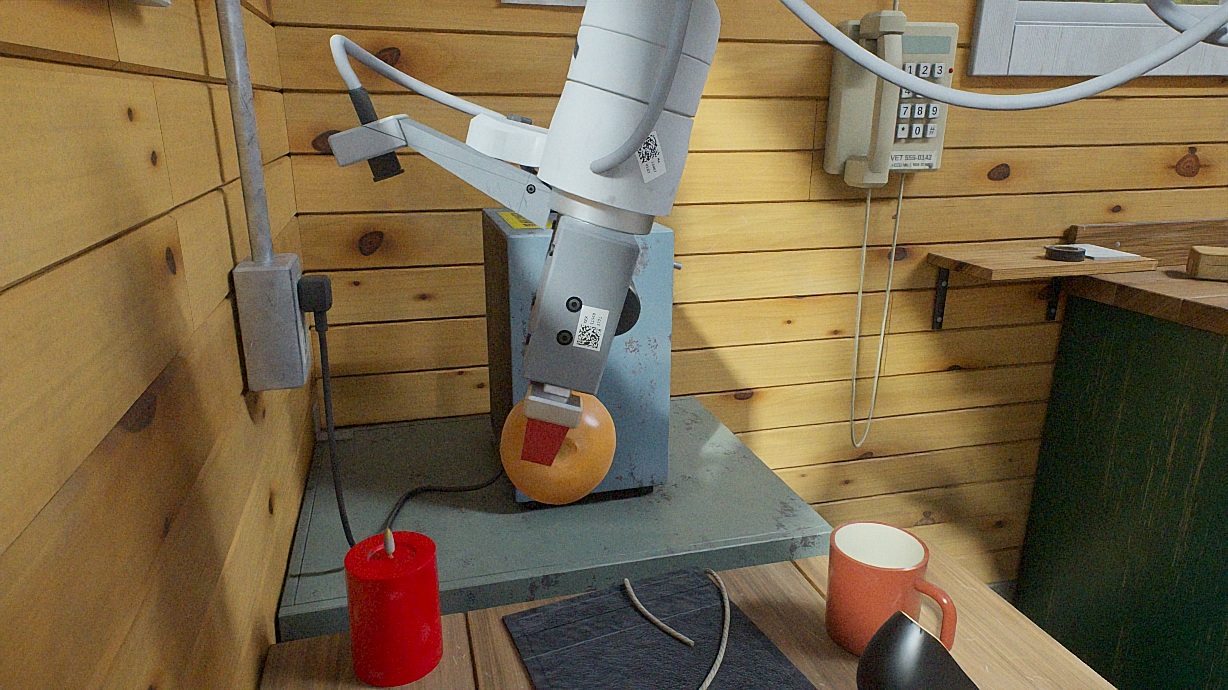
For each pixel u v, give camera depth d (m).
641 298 0.897
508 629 0.713
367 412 1.277
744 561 0.887
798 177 1.365
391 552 0.651
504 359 0.938
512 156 0.427
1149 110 1.520
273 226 0.932
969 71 1.386
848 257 1.436
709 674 0.651
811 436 1.526
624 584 0.779
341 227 1.186
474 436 1.161
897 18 1.210
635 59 0.375
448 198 1.216
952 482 1.655
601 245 0.381
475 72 1.175
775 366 1.460
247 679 0.636
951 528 1.691
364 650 0.642
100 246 0.406
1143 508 1.460
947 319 1.534
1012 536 1.745
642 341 0.913
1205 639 1.372
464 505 0.960
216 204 0.645
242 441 0.672
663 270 0.895
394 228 1.207
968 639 0.713
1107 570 1.545
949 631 0.641
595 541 0.882
